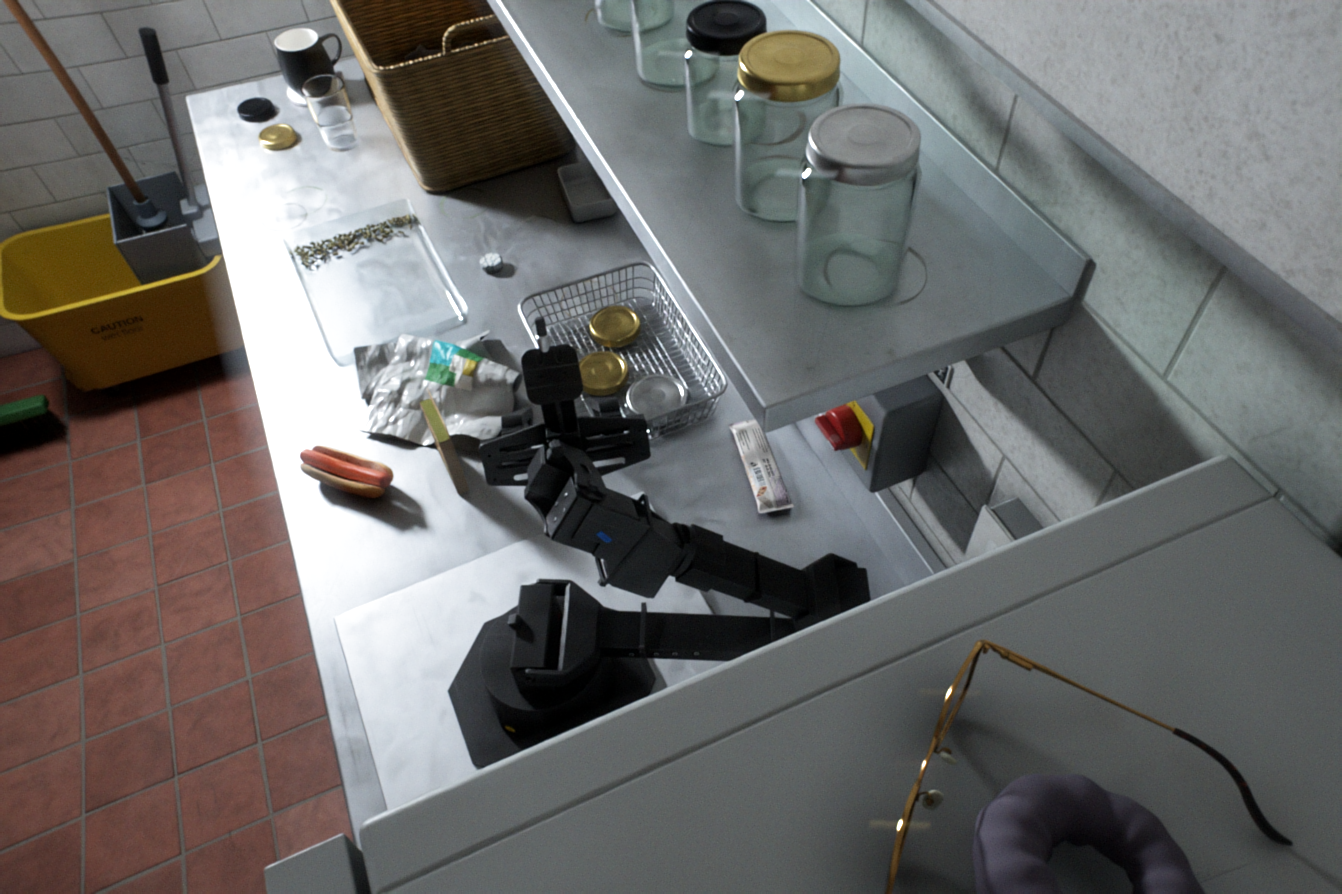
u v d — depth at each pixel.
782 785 0.458
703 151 0.823
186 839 1.861
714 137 0.816
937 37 0.750
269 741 1.972
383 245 1.531
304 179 1.641
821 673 0.493
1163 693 0.482
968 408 0.892
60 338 2.327
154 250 2.296
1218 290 0.582
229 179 1.646
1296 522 0.541
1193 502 0.551
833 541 1.165
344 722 1.043
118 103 2.322
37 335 2.309
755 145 0.826
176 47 2.284
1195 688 0.483
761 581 0.850
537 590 0.957
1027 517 0.852
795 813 0.450
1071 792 0.418
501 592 1.118
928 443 0.978
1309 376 0.546
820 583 0.892
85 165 2.392
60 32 2.186
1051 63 0.651
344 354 1.384
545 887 0.434
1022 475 0.847
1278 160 0.522
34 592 2.208
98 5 2.175
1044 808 0.411
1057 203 0.686
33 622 2.161
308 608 1.130
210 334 2.488
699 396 1.313
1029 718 0.475
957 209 0.765
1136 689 0.483
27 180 2.370
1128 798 0.421
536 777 0.464
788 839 0.443
